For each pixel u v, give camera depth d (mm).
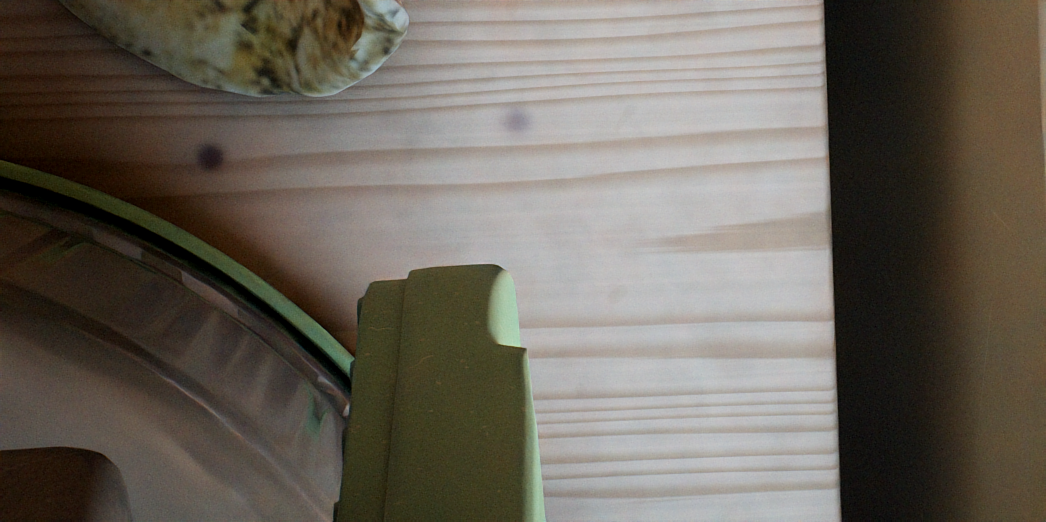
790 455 354
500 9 351
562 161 351
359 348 196
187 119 344
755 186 355
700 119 355
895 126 398
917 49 382
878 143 411
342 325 346
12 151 341
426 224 348
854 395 435
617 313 352
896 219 399
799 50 357
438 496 179
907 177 391
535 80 351
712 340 353
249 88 340
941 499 374
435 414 187
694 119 354
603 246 352
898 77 395
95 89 343
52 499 134
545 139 351
